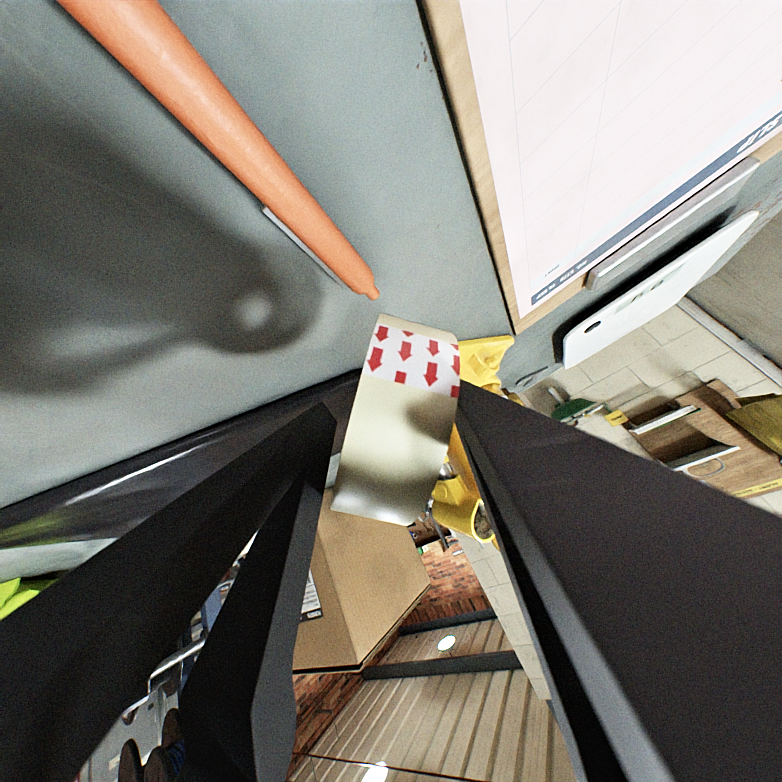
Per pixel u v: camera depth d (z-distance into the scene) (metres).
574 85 0.084
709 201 0.169
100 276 0.076
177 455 0.161
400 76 0.068
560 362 0.464
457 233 0.120
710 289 1.337
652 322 1.608
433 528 5.635
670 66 0.092
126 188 0.064
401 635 5.929
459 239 0.123
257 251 0.089
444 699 3.569
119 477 0.154
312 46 0.058
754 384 1.358
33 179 0.057
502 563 2.008
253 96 0.060
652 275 0.245
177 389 0.127
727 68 0.103
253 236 0.085
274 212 0.074
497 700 3.160
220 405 0.151
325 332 0.137
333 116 0.069
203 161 0.066
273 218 0.078
